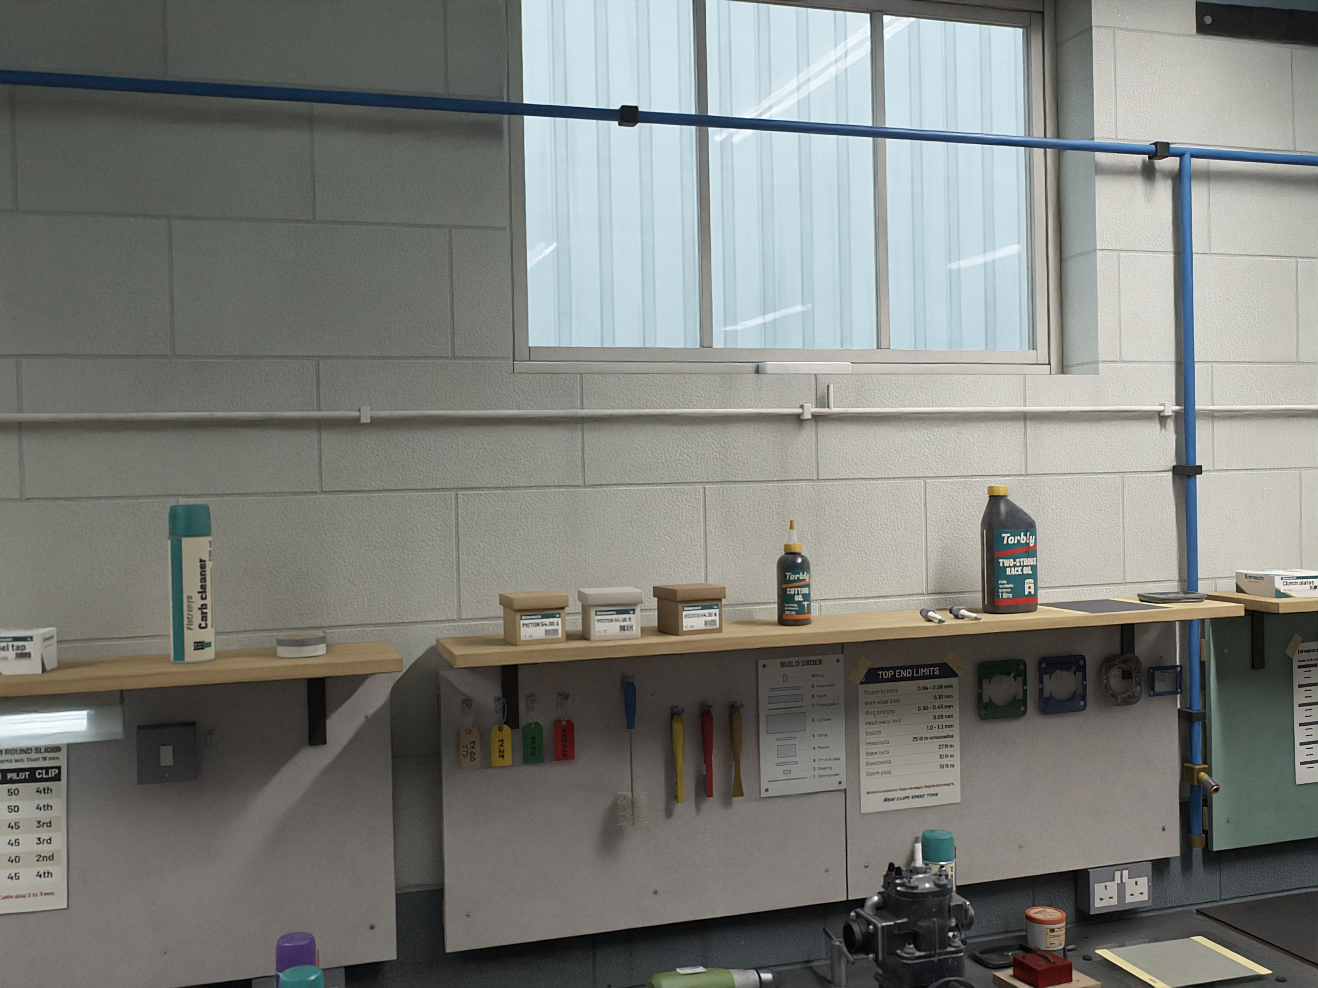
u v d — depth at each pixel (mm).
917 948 2069
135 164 2090
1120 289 2655
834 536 2464
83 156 2067
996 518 2400
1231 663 2700
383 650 2085
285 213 2160
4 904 2003
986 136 2508
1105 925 2613
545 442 2295
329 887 2153
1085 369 2683
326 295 2181
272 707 2124
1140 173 2669
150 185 2097
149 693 2067
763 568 2421
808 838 2413
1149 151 2623
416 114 2225
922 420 2520
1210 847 2696
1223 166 2731
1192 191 2708
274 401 2157
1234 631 2702
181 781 2082
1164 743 2651
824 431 2457
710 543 2389
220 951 2101
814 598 2452
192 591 1980
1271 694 2732
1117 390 2654
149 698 2067
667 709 2329
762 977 2296
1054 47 2746
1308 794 2762
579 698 2280
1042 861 2565
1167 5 2687
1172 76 2691
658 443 2358
